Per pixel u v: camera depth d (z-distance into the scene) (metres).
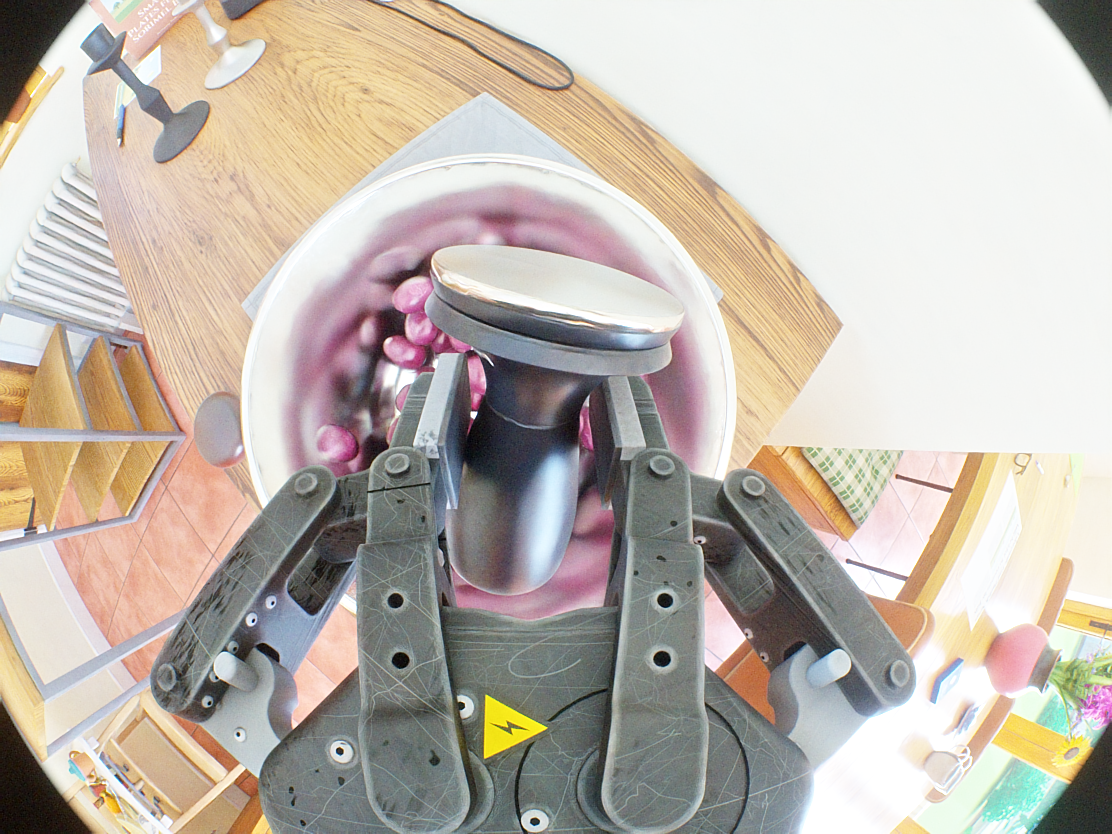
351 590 0.167
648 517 0.072
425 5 0.289
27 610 0.469
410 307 0.222
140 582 0.958
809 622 0.058
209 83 0.250
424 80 0.286
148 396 0.952
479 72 0.291
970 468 0.615
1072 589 0.785
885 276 0.259
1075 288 0.100
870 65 0.135
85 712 0.483
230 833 0.621
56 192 0.337
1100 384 0.103
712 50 0.211
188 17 0.244
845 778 0.438
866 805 0.447
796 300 0.313
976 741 0.492
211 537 1.026
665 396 0.226
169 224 0.252
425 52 0.287
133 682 0.879
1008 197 0.117
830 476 0.740
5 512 0.499
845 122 0.186
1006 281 0.156
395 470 0.074
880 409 0.379
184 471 1.022
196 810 0.484
